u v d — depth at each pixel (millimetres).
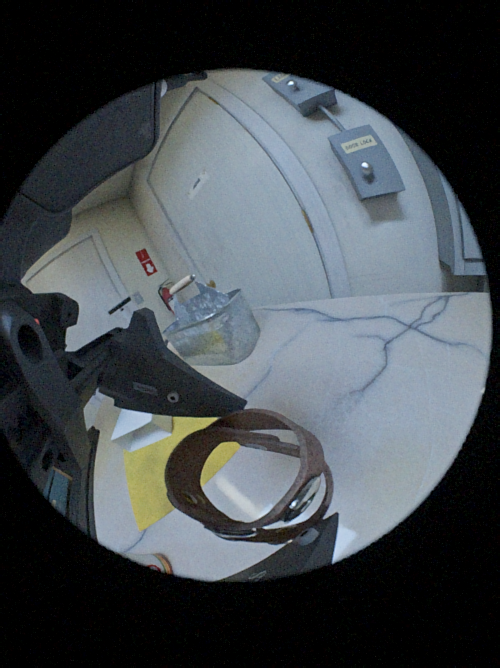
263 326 430
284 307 471
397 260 234
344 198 243
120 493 87
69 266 610
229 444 162
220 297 342
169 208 706
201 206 581
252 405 213
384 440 64
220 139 262
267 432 159
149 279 1156
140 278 1096
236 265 720
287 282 596
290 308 443
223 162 352
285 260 536
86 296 761
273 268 597
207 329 297
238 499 85
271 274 624
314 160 205
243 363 324
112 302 931
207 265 861
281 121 128
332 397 153
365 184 141
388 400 94
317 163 208
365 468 55
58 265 526
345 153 110
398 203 128
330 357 211
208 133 246
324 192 270
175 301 417
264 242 540
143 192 717
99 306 850
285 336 333
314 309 364
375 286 341
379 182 110
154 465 152
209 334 304
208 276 925
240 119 156
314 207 318
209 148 312
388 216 180
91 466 131
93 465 140
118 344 53
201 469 61
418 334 111
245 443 57
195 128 229
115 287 942
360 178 138
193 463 57
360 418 105
